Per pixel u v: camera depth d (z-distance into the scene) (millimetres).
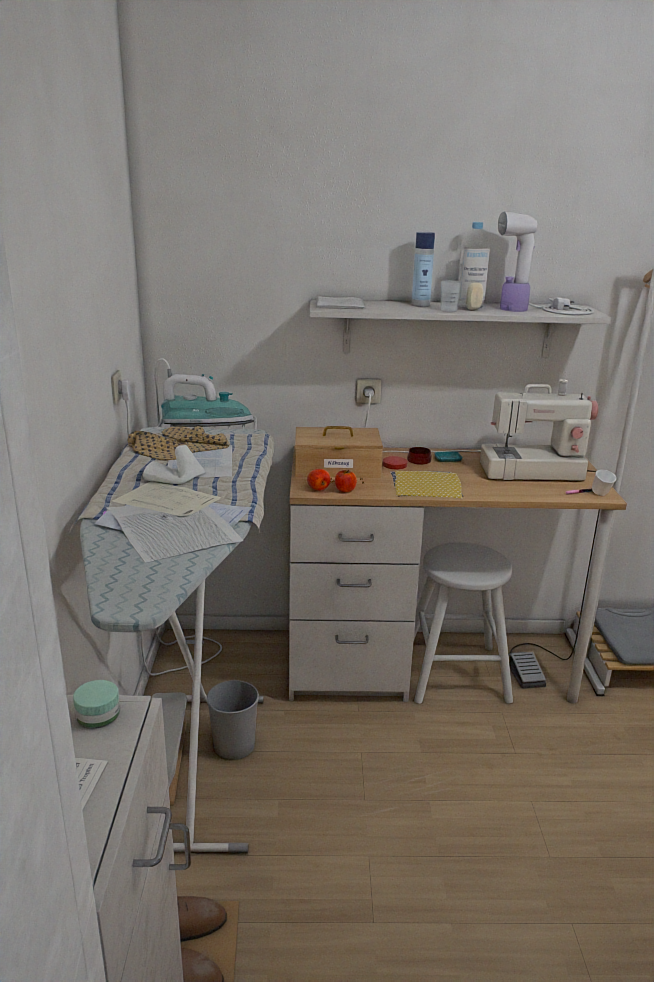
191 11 2155
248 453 2131
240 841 2043
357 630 2451
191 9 2153
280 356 2548
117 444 2235
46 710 199
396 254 2425
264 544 2825
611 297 2489
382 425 2649
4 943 174
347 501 2269
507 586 2913
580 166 2331
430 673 2736
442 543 2835
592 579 2419
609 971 1739
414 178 2337
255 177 2329
